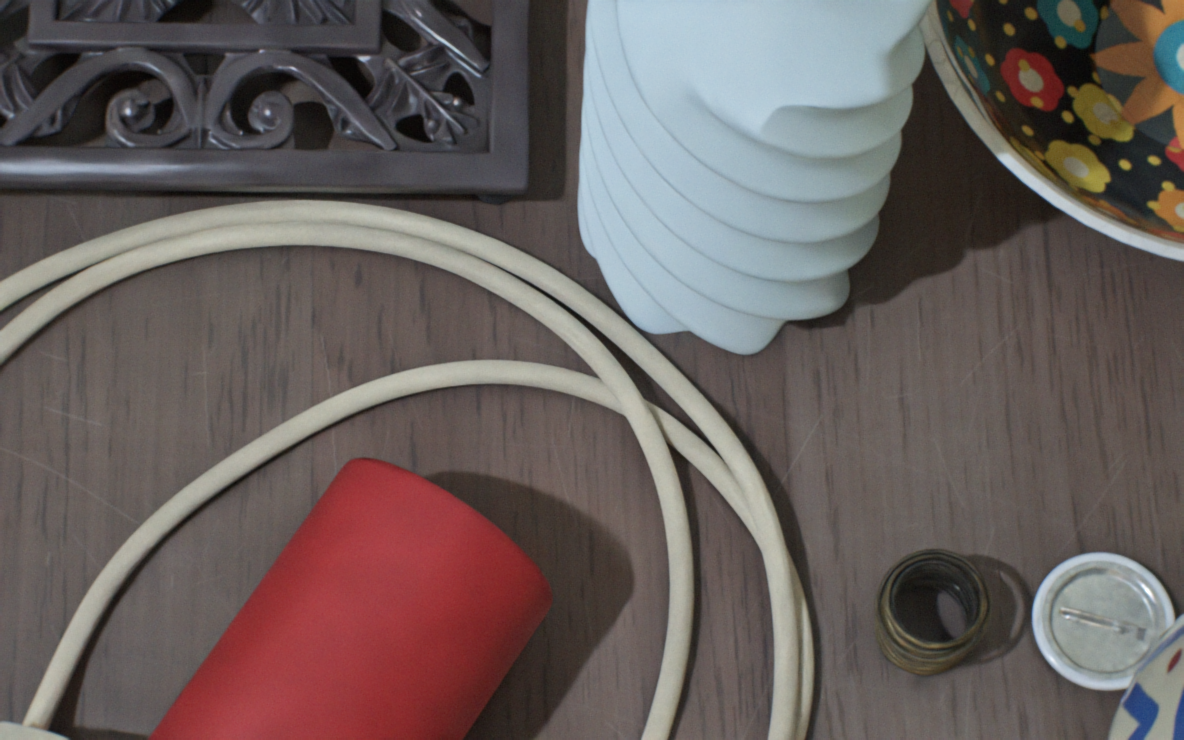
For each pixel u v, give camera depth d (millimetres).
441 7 772
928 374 741
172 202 752
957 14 735
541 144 760
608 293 747
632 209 692
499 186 737
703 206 663
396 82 749
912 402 739
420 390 733
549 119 762
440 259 743
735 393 738
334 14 754
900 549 726
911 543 726
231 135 741
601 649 716
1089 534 728
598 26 643
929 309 747
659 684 709
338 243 745
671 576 718
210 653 675
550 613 718
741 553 724
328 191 740
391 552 666
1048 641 714
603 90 665
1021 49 751
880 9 628
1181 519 730
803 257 701
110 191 753
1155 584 719
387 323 743
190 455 730
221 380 736
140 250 742
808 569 723
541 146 760
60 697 702
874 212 703
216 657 669
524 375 733
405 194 754
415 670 661
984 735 711
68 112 745
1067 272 751
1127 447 736
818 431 735
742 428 735
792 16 618
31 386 735
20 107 745
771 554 713
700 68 625
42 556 720
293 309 743
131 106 742
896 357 742
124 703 709
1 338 733
